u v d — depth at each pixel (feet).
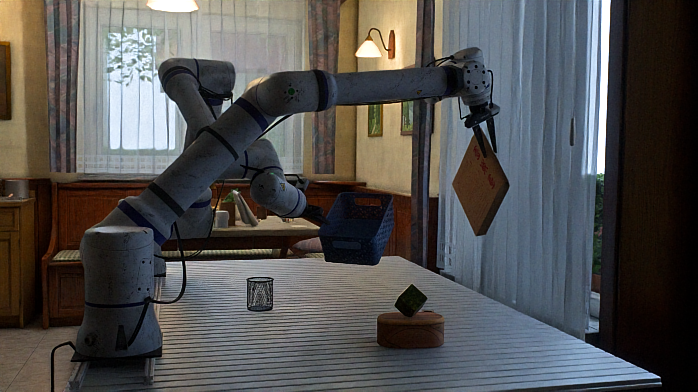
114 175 17.201
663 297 7.676
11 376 12.037
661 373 7.730
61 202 16.541
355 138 18.522
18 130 16.435
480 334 6.327
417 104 11.830
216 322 6.653
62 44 15.975
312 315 6.977
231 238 13.574
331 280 8.928
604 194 7.728
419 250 11.714
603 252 7.747
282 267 9.886
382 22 16.165
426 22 11.414
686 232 7.701
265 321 6.700
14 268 15.079
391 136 15.505
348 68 18.359
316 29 17.511
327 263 10.328
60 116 16.031
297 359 5.478
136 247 5.273
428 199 11.597
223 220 13.336
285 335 6.195
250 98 6.309
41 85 16.503
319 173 17.724
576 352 5.786
